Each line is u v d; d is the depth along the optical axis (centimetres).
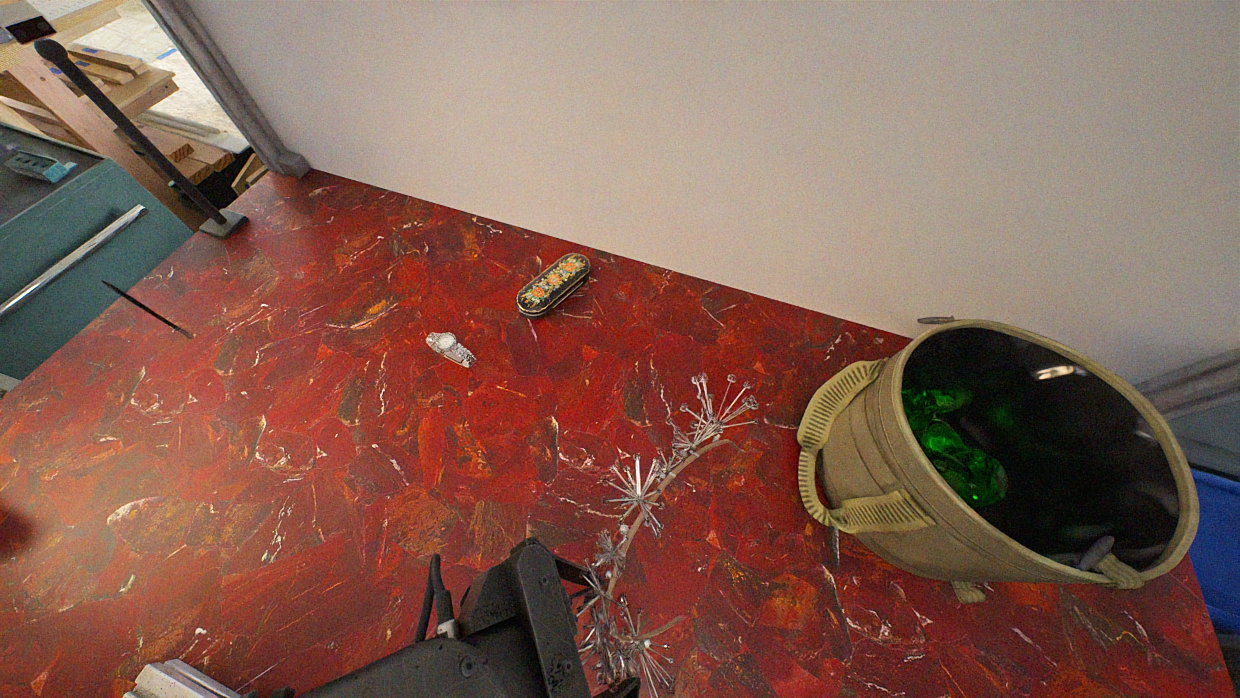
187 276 75.6
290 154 88.0
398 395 63.8
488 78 58.4
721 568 52.1
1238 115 35.9
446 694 13.8
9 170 91.3
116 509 55.3
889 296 64.2
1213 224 42.6
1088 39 35.4
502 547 53.2
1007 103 40.7
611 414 62.4
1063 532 46.8
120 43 280.6
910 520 42.8
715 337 69.5
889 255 58.6
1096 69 36.7
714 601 50.3
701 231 67.0
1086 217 46.2
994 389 54.3
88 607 49.7
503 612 23.0
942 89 41.6
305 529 54.2
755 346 68.6
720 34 44.5
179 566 51.9
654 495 25.3
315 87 71.5
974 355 51.9
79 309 95.3
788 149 51.7
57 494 56.2
